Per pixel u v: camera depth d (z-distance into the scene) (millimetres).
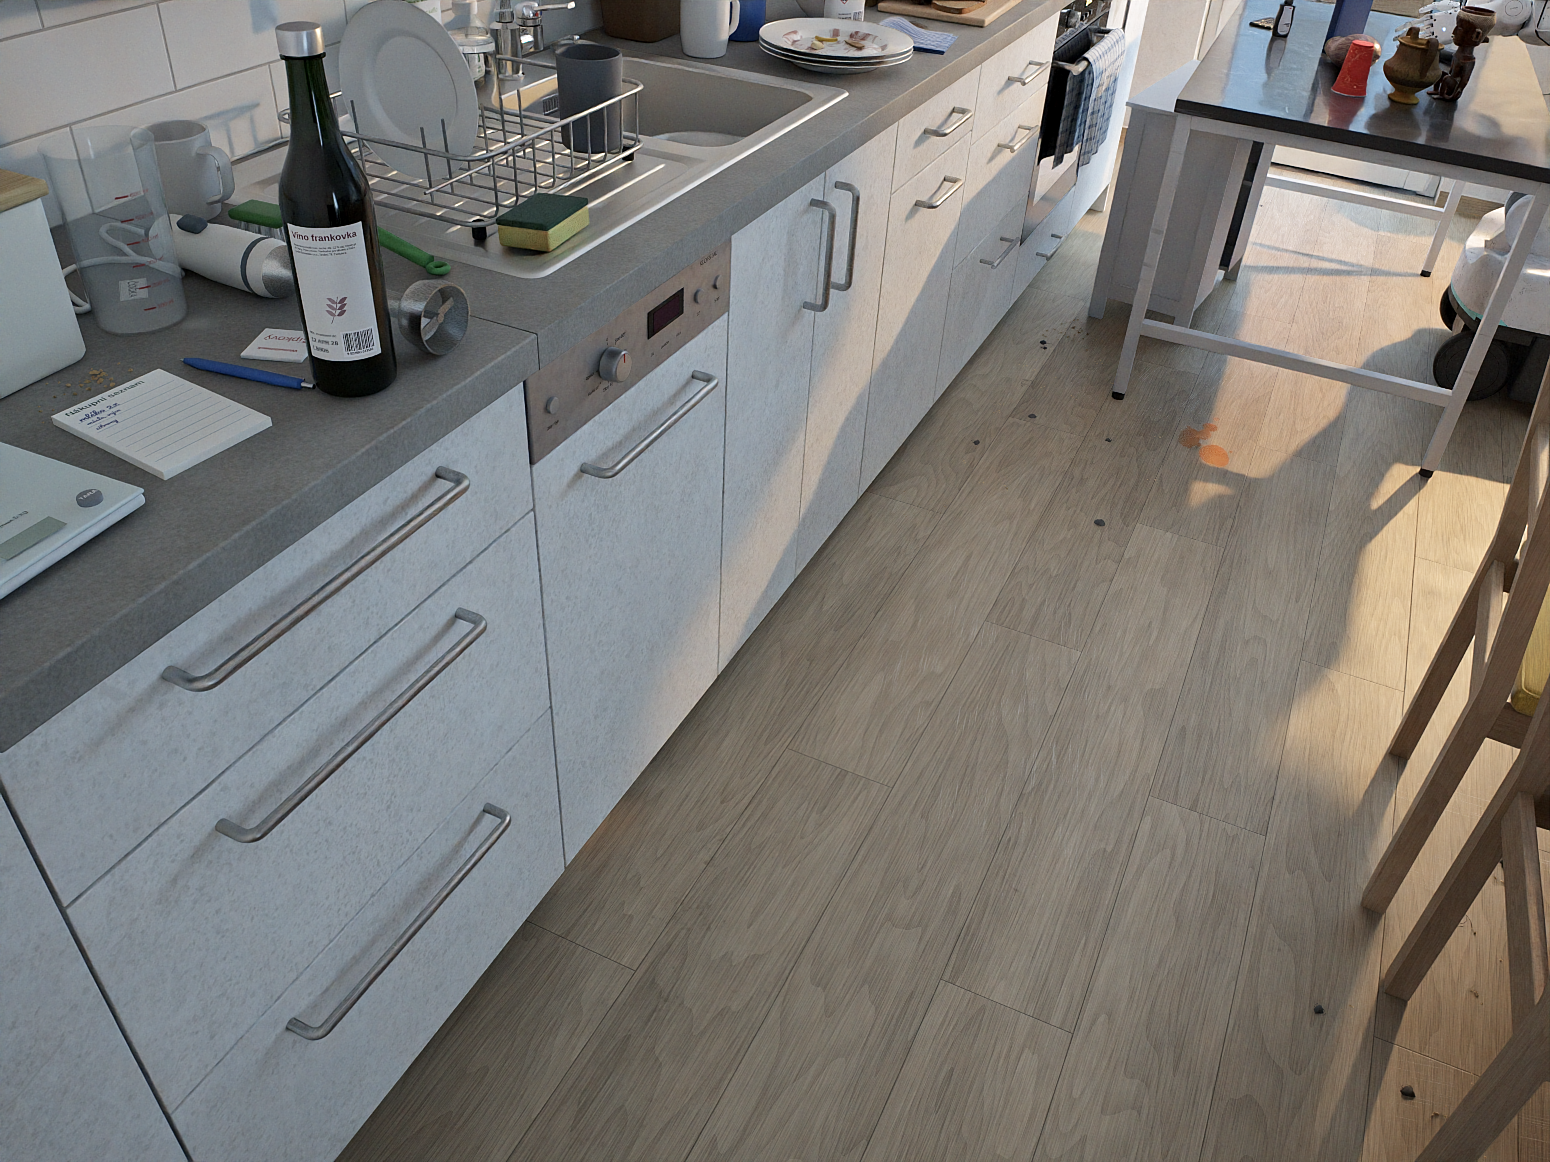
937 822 1900
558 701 1487
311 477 947
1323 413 3060
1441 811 1654
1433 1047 1619
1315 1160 1483
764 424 1838
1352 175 4569
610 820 1867
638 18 2039
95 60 1298
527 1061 1538
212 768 960
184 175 1299
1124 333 3367
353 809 1156
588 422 1350
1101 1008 1646
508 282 1254
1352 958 1731
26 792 799
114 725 853
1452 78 2722
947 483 2692
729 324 1612
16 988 838
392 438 1013
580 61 1449
